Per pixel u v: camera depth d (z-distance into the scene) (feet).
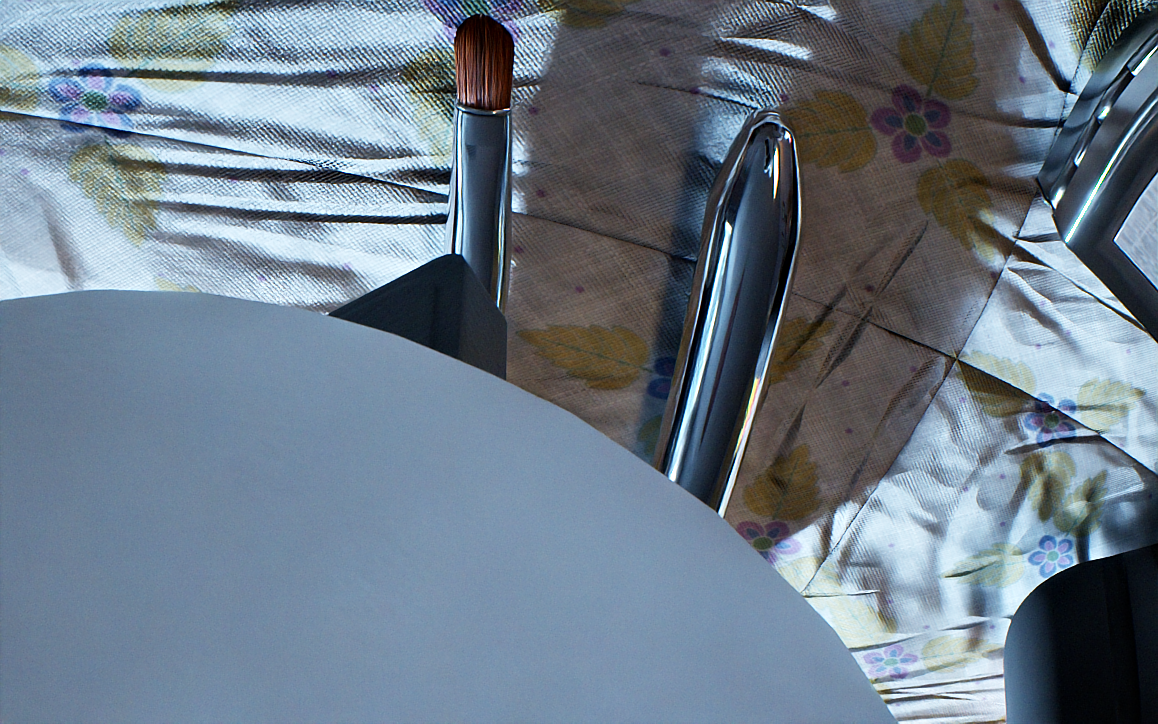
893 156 0.381
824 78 0.367
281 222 0.503
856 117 0.374
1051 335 0.409
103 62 0.456
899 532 0.545
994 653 0.592
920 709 0.654
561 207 0.459
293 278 0.527
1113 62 0.266
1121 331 0.379
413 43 0.416
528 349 0.525
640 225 0.454
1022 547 0.519
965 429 0.476
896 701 0.655
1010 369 0.437
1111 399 0.415
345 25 0.417
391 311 0.216
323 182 0.481
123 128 0.481
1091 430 0.437
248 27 0.429
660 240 0.457
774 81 0.378
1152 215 0.281
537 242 0.476
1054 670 0.471
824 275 0.442
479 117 0.407
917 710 0.655
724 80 0.386
